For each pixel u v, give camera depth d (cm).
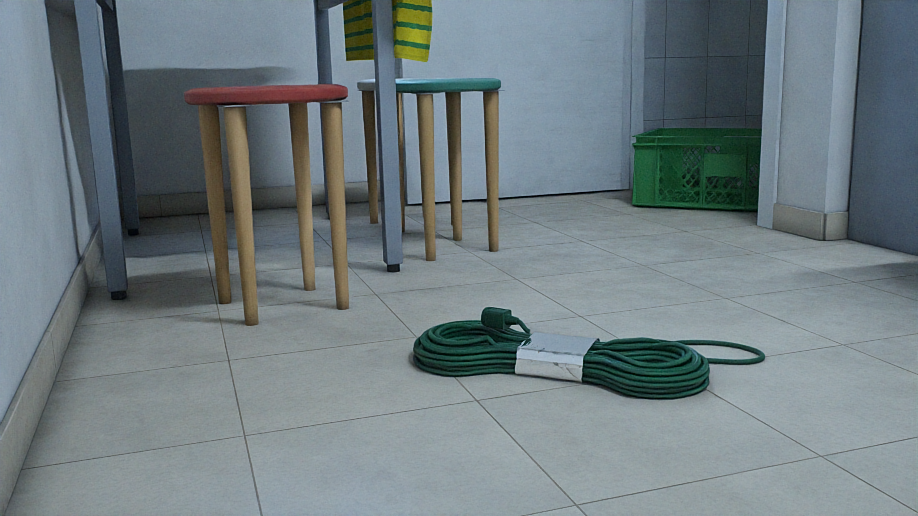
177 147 295.9
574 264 209.9
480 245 235.3
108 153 180.3
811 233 232.8
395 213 203.0
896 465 102.0
